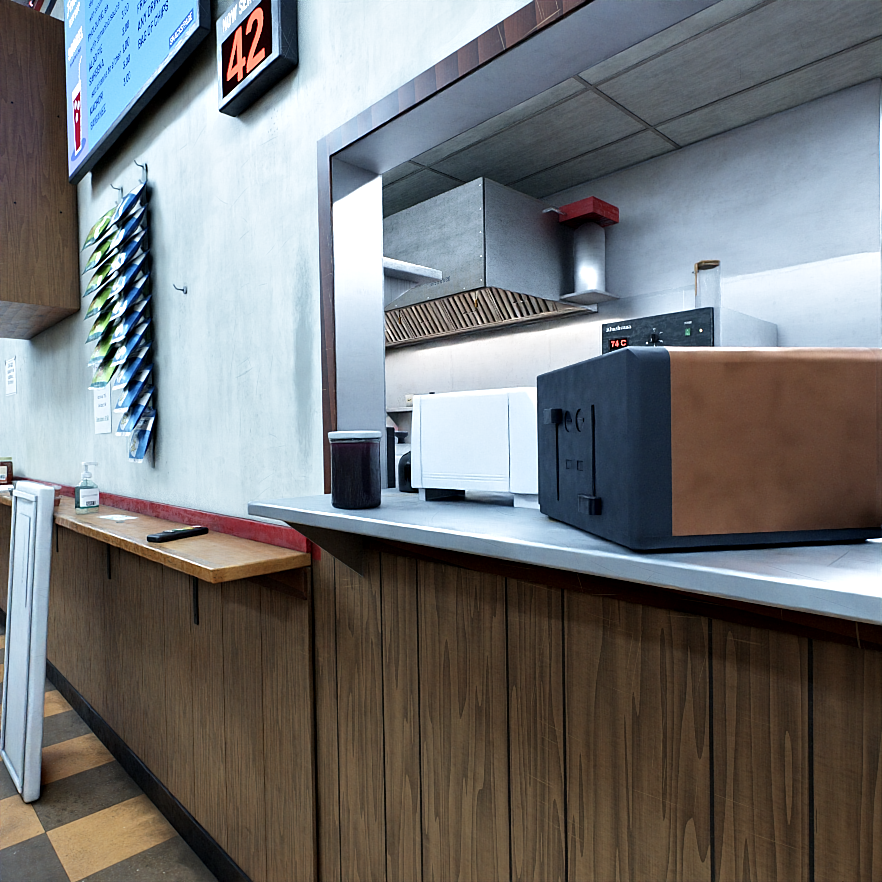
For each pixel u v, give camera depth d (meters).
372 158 1.235
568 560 0.606
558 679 0.862
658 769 0.757
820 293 3.215
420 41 1.034
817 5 2.495
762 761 0.669
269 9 1.297
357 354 1.271
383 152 1.210
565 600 0.850
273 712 1.428
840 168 3.137
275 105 1.384
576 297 3.823
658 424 0.556
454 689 1.013
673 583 0.529
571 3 0.813
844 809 0.614
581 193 4.240
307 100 1.288
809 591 0.454
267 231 1.424
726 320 2.868
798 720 0.643
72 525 1.901
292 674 1.361
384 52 1.103
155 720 2.000
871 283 3.054
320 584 1.298
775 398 0.572
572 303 3.955
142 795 2.059
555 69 0.944
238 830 1.576
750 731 0.678
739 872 0.690
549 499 0.783
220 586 1.619
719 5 2.485
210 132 1.630
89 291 2.096
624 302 4.026
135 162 1.959
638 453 0.554
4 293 2.391
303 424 1.331
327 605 1.280
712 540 0.567
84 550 2.568
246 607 1.514
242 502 1.548
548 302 4.247
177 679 1.853
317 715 1.319
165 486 1.927
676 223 3.762
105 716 2.407
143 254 1.917
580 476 0.676
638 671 0.773
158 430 1.959
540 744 0.888
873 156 3.035
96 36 2.079
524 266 3.615
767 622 0.660
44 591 2.050
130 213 2.100
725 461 0.566
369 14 1.132
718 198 3.578
